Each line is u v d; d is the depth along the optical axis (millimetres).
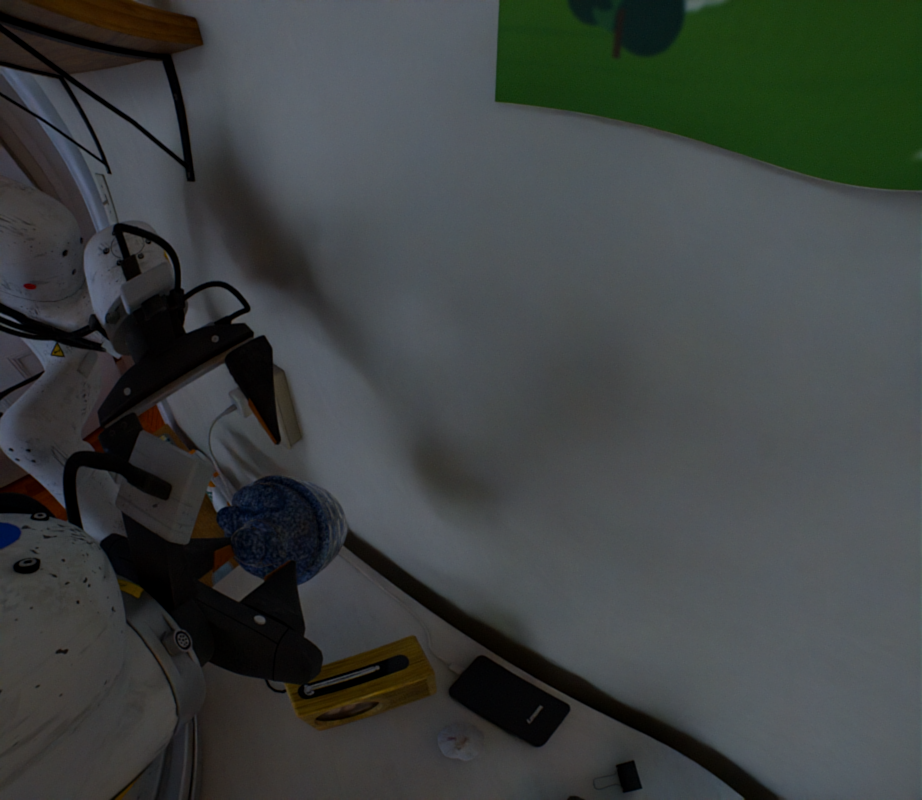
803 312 170
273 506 303
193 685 139
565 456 318
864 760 275
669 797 365
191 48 330
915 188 112
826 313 161
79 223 1474
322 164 312
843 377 168
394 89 239
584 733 431
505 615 511
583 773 390
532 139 212
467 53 199
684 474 261
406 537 556
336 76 256
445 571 541
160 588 161
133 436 275
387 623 550
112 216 779
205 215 474
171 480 154
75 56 395
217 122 365
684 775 380
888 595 198
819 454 194
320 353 453
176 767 346
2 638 74
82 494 416
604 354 257
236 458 920
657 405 251
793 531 224
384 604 572
